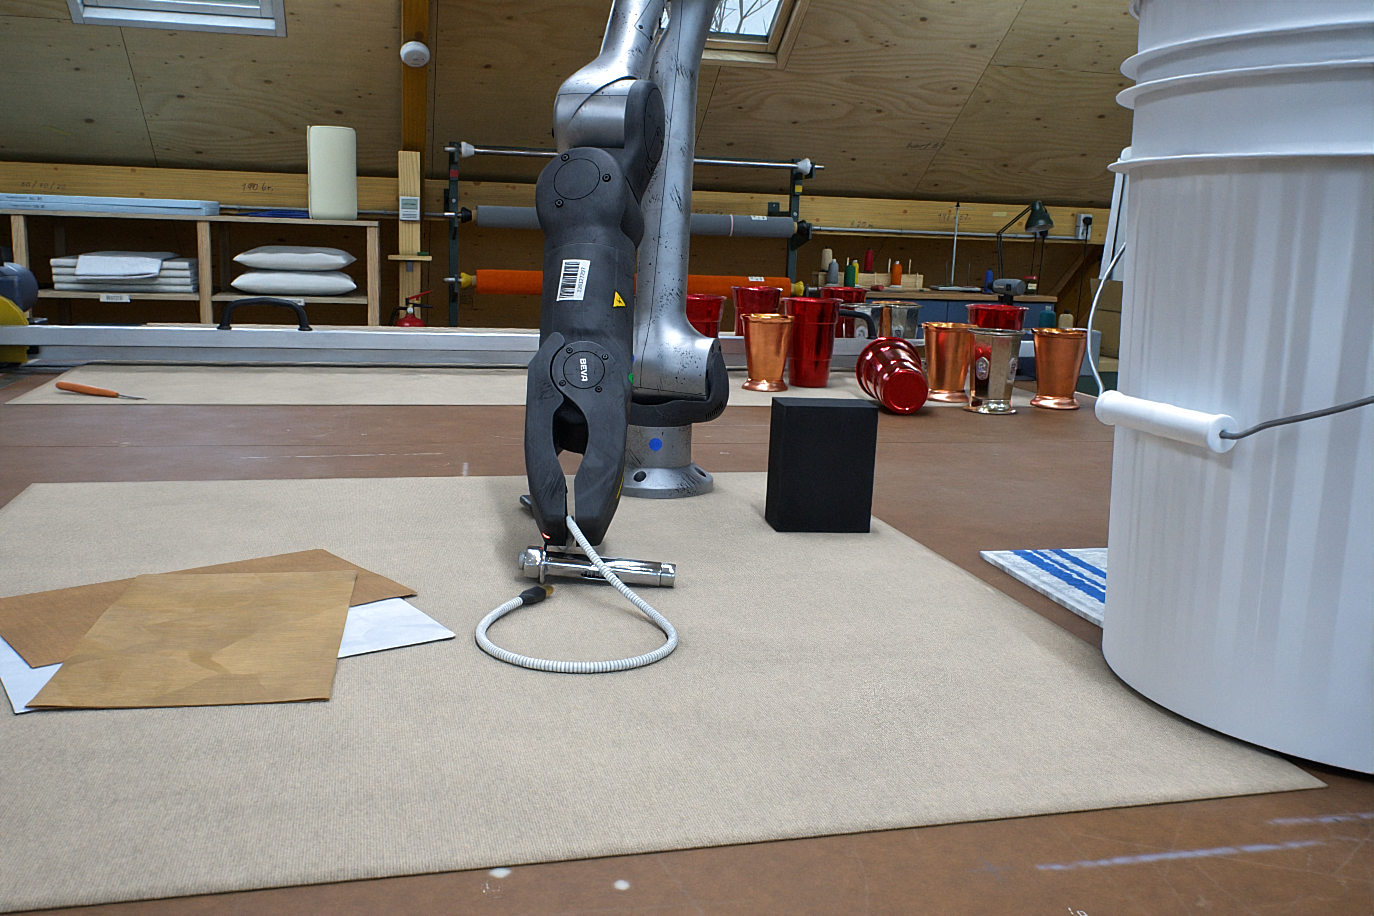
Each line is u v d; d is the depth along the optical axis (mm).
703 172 6071
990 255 7024
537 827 482
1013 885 454
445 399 1598
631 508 1026
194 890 428
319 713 584
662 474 1077
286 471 1127
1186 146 580
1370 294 517
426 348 1805
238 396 1559
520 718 587
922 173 6264
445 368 1902
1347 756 553
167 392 1571
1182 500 598
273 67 5140
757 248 6715
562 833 478
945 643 717
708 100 5605
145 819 477
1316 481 542
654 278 1067
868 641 715
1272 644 565
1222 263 564
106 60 5008
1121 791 532
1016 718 609
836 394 1787
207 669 627
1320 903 449
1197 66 570
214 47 5007
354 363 1943
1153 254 611
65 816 477
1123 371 656
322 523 940
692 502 1057
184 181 5599
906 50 5446
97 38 4899
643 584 804
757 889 445
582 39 5182
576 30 5133
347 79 5248
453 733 567
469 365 1972
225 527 917
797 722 594
